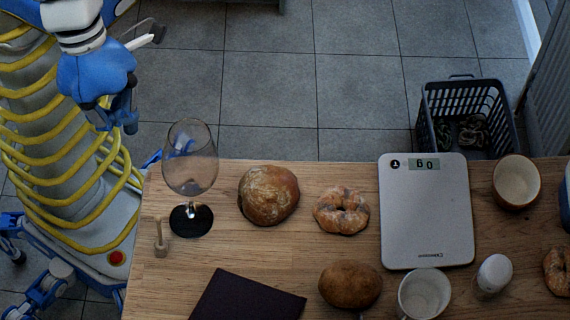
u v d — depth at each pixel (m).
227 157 2.224
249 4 2.695
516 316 0.837
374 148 2.151
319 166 1.122
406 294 0.912
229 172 1.144
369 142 2.171
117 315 1.890
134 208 1.826
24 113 1.498
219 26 2.635
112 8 1.093
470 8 2.508
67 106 1.550
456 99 2.222
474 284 0.883
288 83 2.399
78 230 1.800
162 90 2.457
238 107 2.359
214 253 1.042
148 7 2.756
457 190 1.014
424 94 2.027
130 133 0.968
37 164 1.521
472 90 2.234
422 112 2.061
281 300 0.949
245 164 1.150
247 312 0.945
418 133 2.122
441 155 1.069
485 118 2.108
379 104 2.271
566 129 1.619
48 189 1.703
